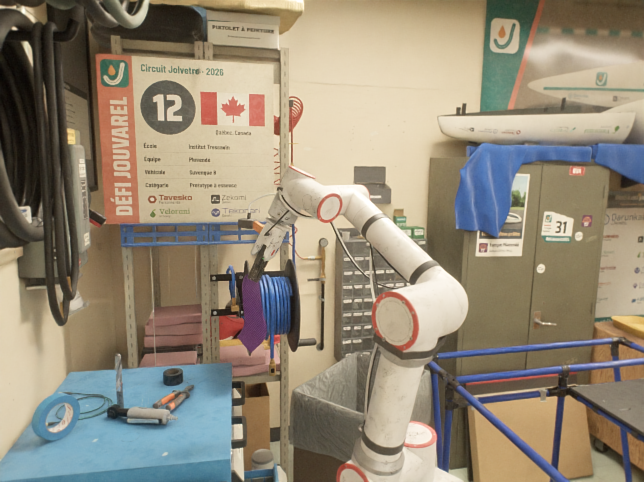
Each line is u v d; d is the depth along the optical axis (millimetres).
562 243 2762
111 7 943
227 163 1789
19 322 1390
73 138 1488
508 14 3010
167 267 2771
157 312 2132
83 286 2098
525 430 2710
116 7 949
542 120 2764
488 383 2768
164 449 1281
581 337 2900
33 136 1187
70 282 1072
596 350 2961
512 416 2702
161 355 2013
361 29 2819
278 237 1260
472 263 2647
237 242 1837
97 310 2344
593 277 2851
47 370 1615
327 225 2957
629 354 2728
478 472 2625
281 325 1656
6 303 1305
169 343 2098
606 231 3448
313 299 3011
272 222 1266
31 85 1136
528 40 3068
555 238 2745
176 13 1705
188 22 1734
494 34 3010
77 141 1534
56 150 986
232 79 1747
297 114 2076
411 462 1105
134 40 1699
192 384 1657
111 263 2702
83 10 2186
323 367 3100
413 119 2981
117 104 1671
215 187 1793
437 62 2960
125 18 1000
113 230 2671
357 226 1203
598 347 2945
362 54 2843
